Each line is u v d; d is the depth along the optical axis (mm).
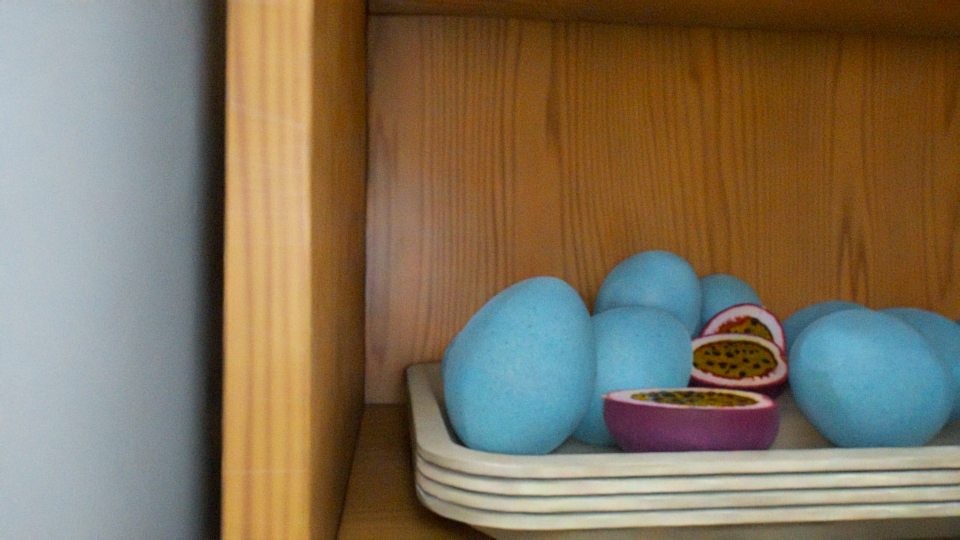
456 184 570
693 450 261
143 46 217
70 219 169
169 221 244
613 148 584
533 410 274
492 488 232
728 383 406
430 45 570
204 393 290
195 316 276
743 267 594
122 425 202
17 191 145
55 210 161
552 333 282
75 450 172
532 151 577
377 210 563
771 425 263
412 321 565
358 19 431
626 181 585
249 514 187
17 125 145
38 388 154
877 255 607
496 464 232
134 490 212
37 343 153
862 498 241
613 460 235
